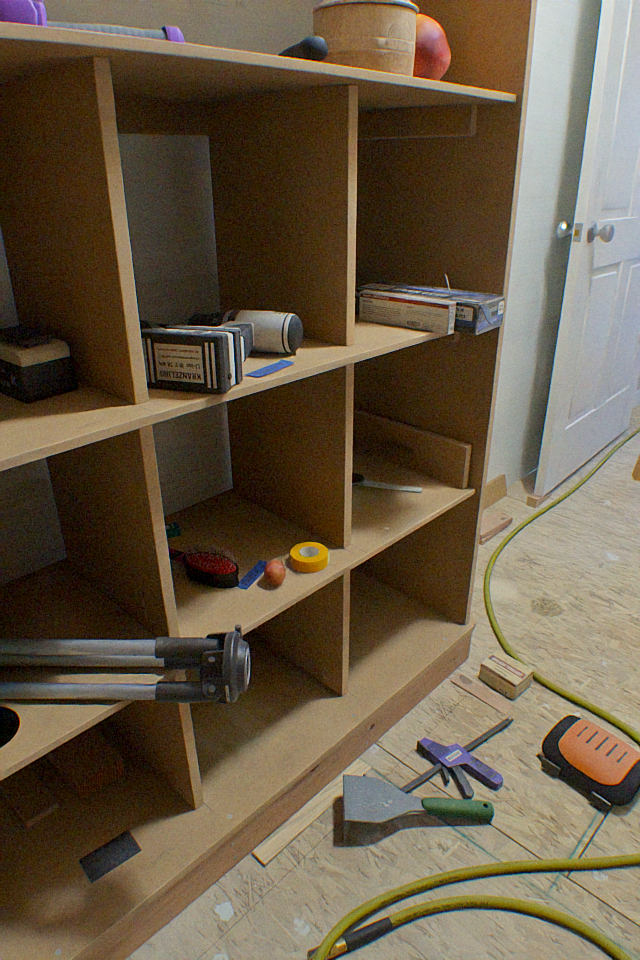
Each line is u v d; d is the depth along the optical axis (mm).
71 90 652
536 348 2270
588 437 2525
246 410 1249
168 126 1021
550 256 2140
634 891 1060
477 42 1074
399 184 1278
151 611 939
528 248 2017
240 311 964
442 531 1500
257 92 935
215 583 1064
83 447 921
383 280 1274
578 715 1418
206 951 984
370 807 1159
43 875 985
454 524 1467
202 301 1199
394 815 1151
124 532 915
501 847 1142
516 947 985
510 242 1162
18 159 784
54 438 675
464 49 1094
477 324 1072
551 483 2352
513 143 1091
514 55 1039
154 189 1060
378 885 1082
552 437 2220
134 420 724
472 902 1039
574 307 2033
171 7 979
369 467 1493
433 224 1254
